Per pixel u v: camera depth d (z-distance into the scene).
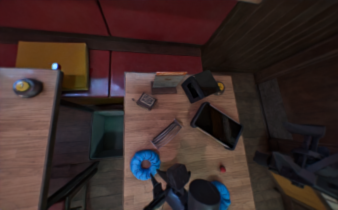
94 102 0.933
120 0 0.525
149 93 0.503
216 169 0.487
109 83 0.759
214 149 0.503
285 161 0.253
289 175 0.269
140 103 0.447
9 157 0.372
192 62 0.897
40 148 0.392
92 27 0.660
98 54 0.773
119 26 0.662
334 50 0.893
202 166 0.479
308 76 1.036
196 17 0.629
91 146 0.809
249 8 0.649
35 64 0.644
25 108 0.408
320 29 0.832
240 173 0.502
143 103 0.448
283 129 1.227
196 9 0.585
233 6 0.579
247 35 0.856
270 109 1.348
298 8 0.664
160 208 0.419
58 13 0.571
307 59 1.039
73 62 0.684
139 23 0.649
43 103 0.421
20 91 0.398
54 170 0.942
